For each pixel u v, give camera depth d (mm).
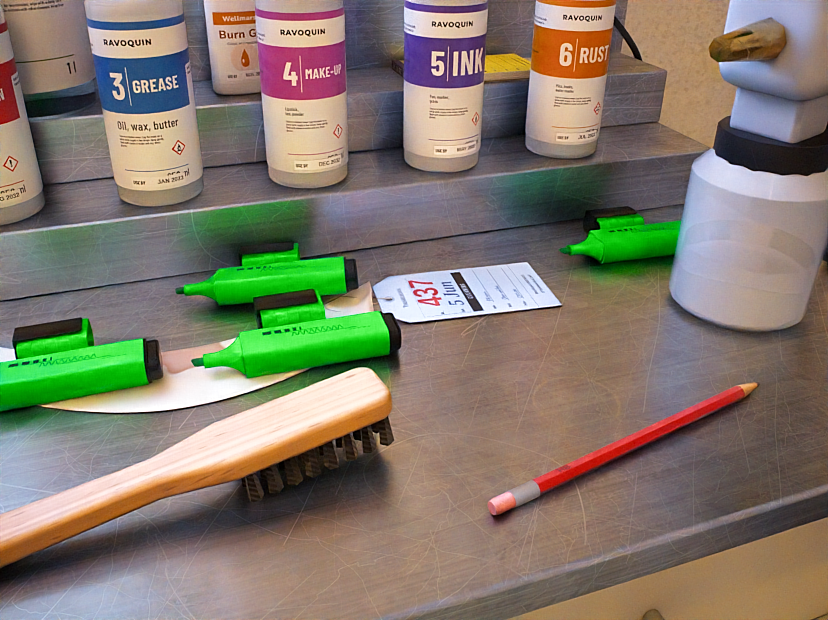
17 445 362
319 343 412
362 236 544
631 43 683
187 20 574
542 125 578
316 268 475
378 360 428
